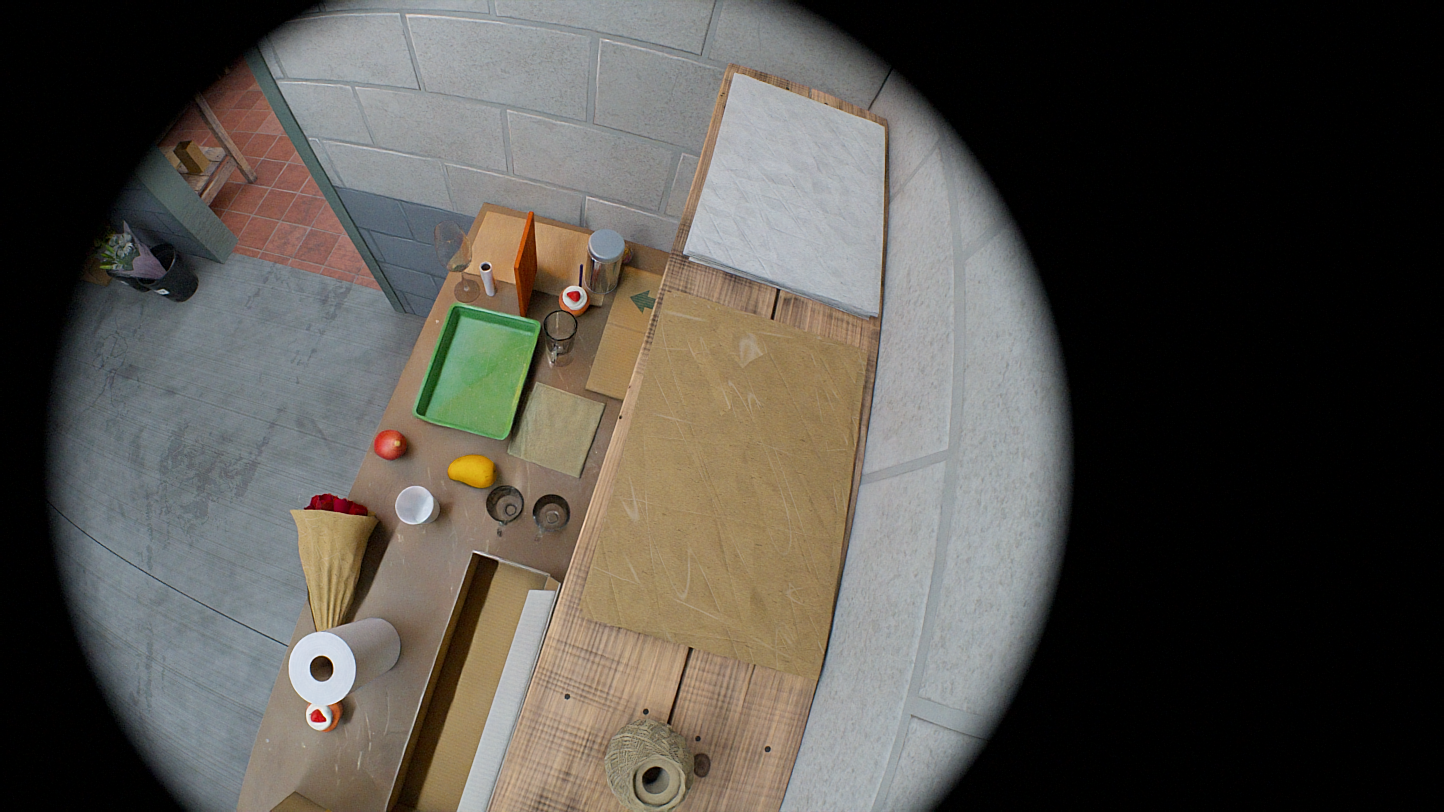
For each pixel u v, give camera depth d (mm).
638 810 323
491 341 1108
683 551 415
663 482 430
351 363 2072
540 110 900
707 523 421
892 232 508
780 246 491
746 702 394
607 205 1109
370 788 877
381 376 2057
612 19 670
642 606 403
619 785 328
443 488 1027
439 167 1154
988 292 318
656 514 423
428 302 1959
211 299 2164
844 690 359
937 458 342
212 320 2134
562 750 385
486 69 836
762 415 447
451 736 902
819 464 436
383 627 913
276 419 2009
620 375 1074
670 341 464
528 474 1035
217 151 2121
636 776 326
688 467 434
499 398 1074
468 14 724
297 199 2307
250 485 1938
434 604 969
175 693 1720
